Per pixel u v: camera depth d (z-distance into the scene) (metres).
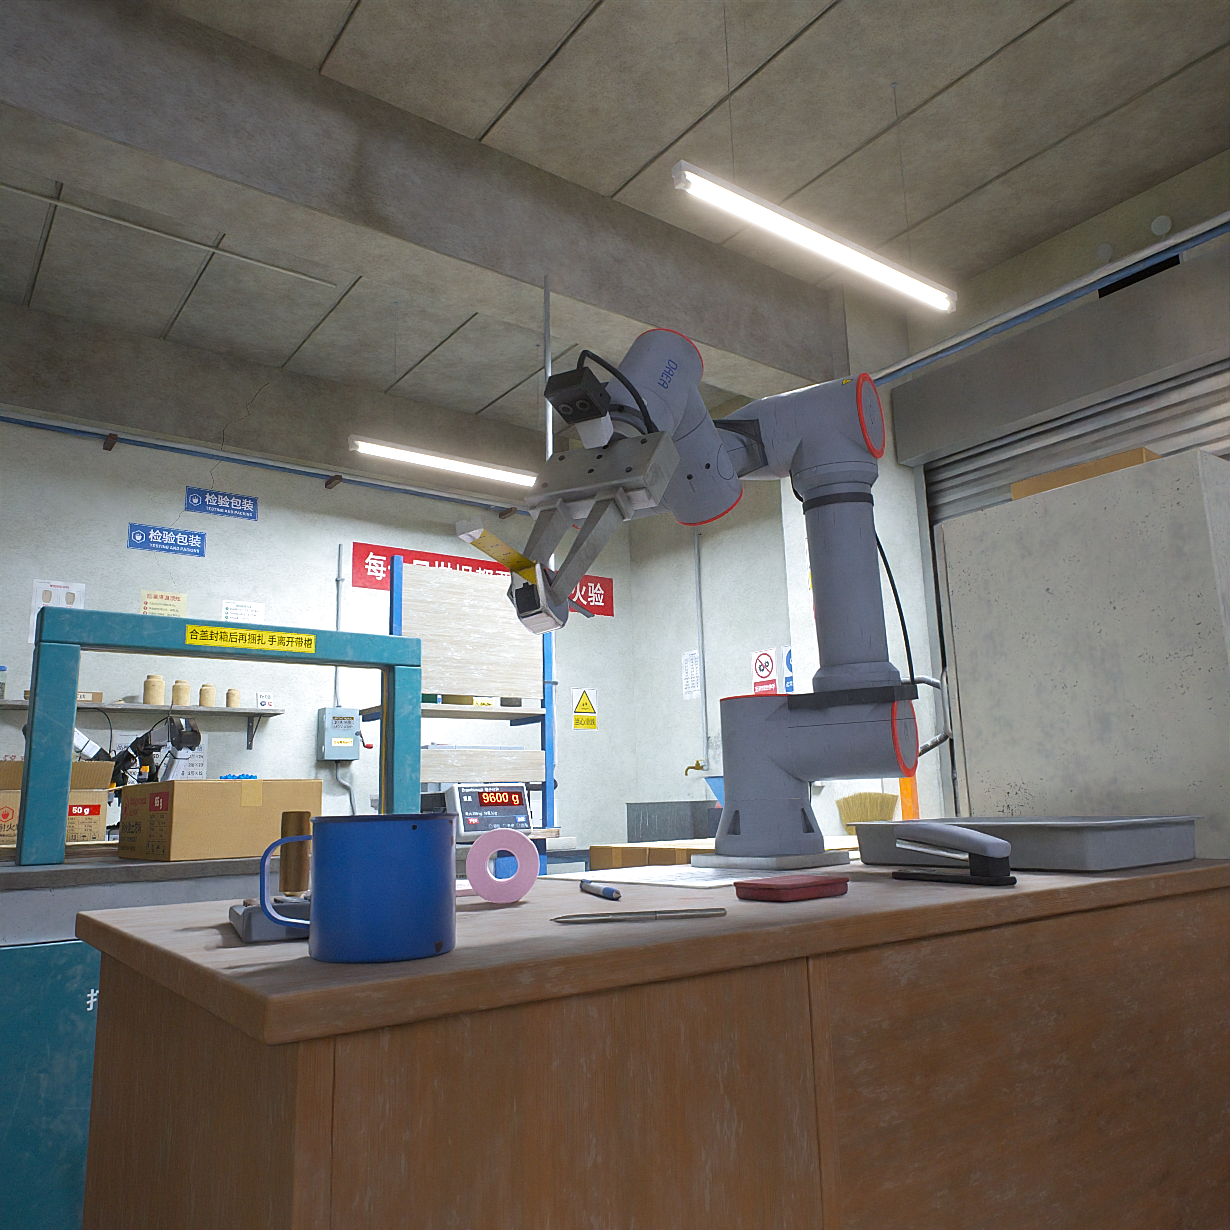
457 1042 0.547
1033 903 0.884
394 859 0.580
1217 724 1.257
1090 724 1.390
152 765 3.906
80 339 4.725
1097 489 1.414
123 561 4.669
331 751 5.003
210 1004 0.555
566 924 0.733
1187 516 1.310
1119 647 1.367
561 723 6.011
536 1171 0.562
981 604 1.549
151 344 4.922
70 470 4.598
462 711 3.041
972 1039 0.818
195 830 1.994
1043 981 0.893
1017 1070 0.847
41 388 4.584
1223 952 1.112
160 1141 0.692
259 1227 0.515
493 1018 0.562
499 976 0.556
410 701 2.523
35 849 1.976
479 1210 0.538
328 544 5.304
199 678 4.785
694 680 5.917
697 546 5.981
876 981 0.760
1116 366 3.783
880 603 1.278
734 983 0.674
